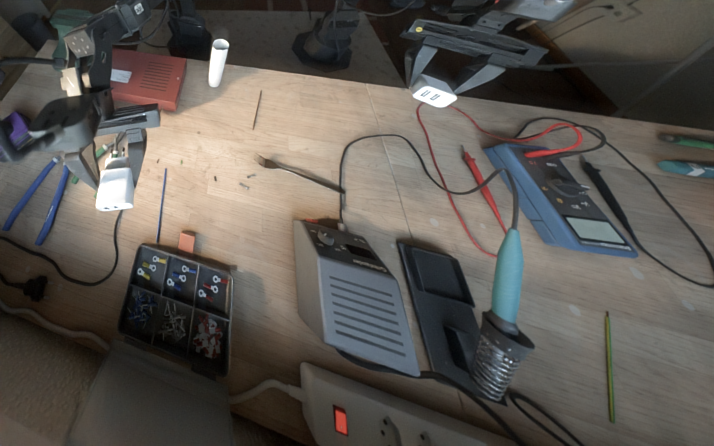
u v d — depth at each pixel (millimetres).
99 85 242
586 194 356
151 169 470
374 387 291
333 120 499
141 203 435
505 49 336
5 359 294
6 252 407
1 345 314
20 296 370
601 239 325
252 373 305
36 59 210
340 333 264
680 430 257
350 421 258
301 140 480
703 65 1030
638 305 312
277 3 2028
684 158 406
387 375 295
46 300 365
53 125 164
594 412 268
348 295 281
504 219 377
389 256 362
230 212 414
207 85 579
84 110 176
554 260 344
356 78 740
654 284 322
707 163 399
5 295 372
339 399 267
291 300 342
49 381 280
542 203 359
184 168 466
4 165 500
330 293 284
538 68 1421
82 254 396
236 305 344
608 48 1288
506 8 273
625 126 444
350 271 294
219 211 417
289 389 284
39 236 405
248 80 578
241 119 518
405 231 379
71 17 594
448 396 282
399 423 255
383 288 282
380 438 250
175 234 402
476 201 394
